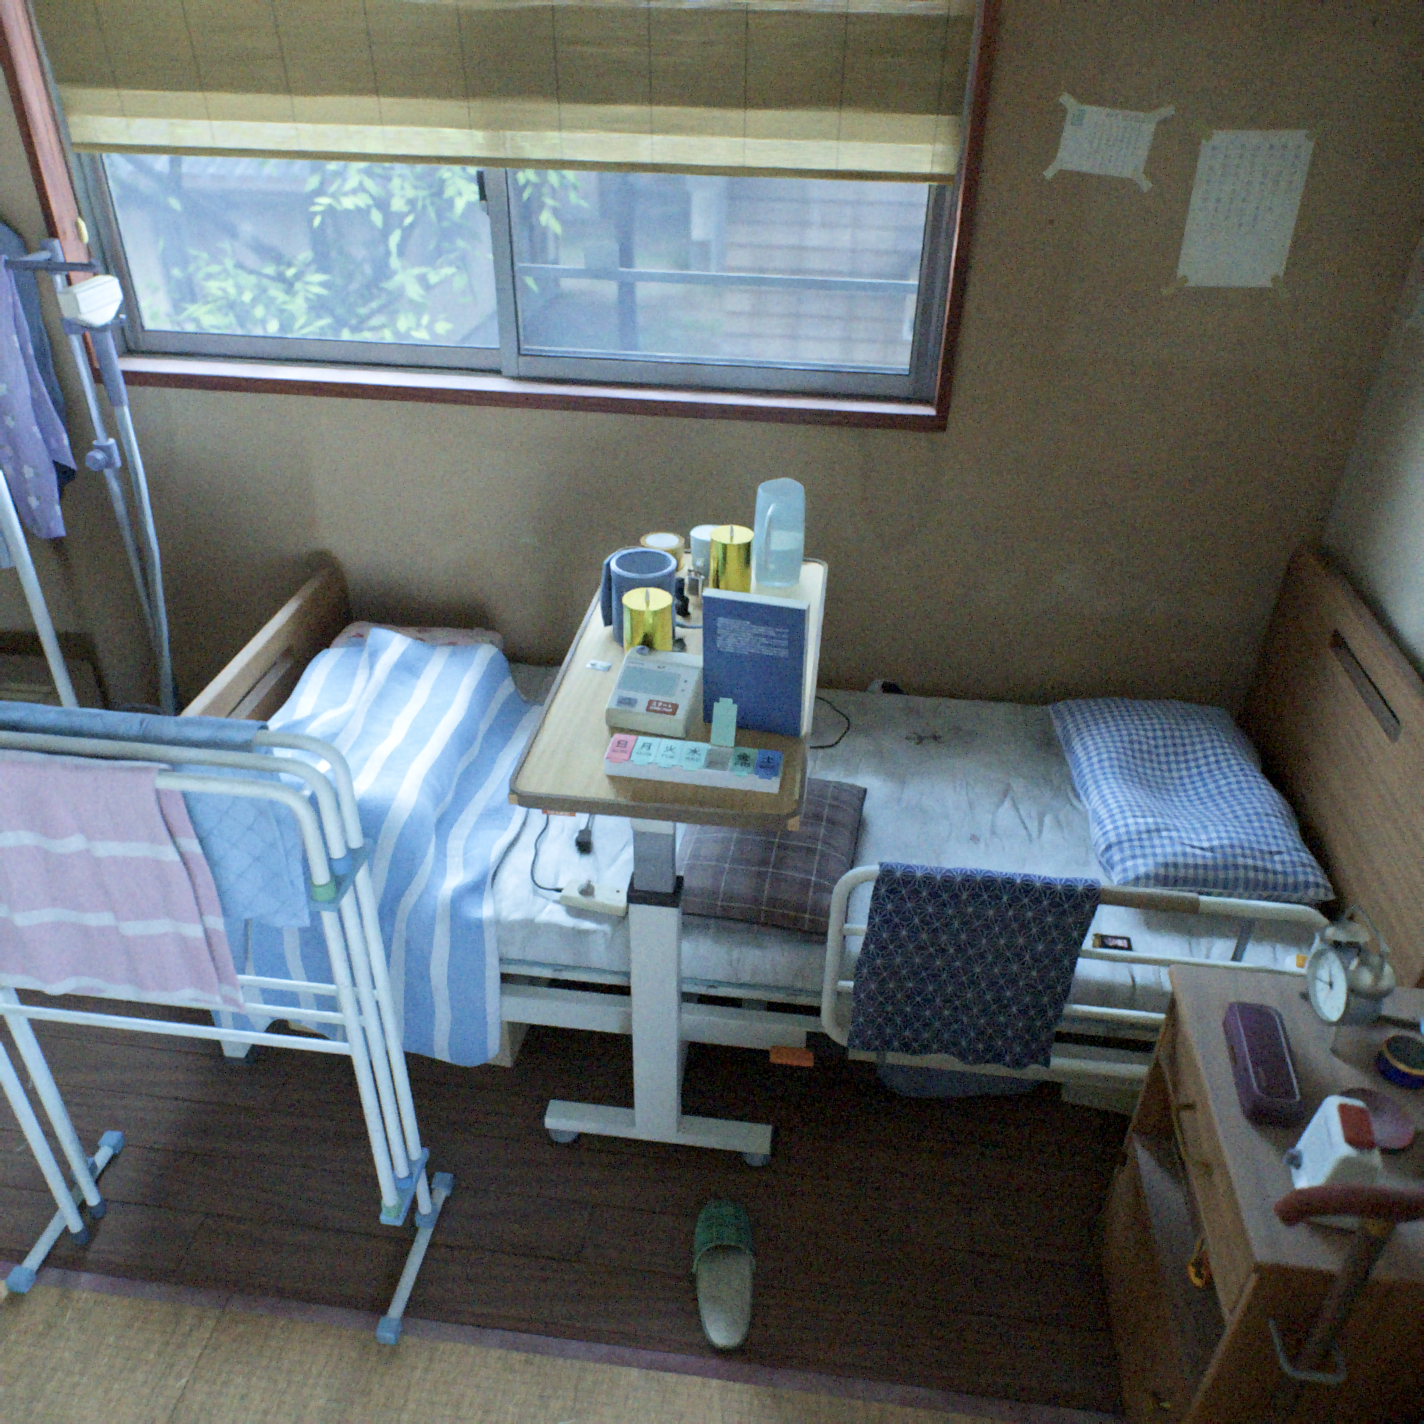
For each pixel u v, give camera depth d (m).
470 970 1.888
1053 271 2.087
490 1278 1.778
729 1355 1.685
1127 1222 1.637
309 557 2.600
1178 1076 1.470
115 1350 1.677
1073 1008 1.705
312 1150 1.965
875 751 2.307
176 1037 2.166
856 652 2.553
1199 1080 1.357
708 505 2.412
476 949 1.876
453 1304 1.743
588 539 2.489
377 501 2.504
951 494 2.333
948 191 2.095
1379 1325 1.189
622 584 1.833
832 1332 1.717
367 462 2.458
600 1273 1.788
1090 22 1.880
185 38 2.079
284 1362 1.667
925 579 2.439
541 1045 2.164
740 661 1.636
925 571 2.429
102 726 1.357
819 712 2.422
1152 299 2.091
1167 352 2.136
